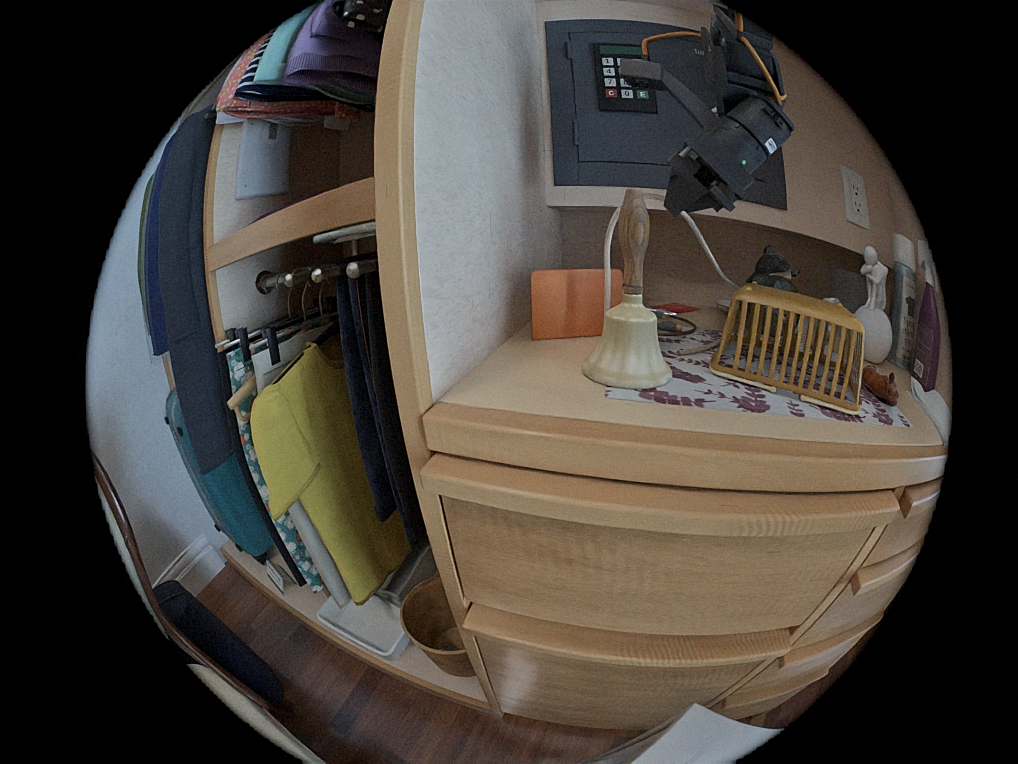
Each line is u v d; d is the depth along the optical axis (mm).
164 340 506
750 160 221
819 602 212
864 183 290
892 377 201
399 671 683
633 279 273
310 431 511
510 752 504
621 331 280
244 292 559
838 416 211
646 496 211
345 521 589
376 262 341
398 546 765
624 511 204
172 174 329
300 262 697
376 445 566
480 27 219
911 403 208
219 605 754
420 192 212
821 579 202
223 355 502
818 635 230
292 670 635
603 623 297
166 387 762
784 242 519
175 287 460
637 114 416
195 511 864
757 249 548
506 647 377
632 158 452
